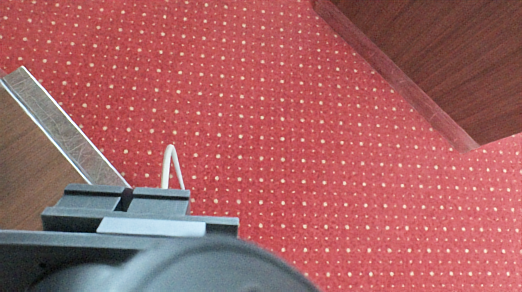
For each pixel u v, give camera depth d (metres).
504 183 1.329
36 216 0.342
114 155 1.108
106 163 0.394
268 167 1.185
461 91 1.145
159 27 1.268
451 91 1.175
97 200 0.155
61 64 1.164
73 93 1.143
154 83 1.202
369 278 1.134
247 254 0.062
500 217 1.283
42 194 0.349
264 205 1.144
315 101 1.290
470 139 1.250
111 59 1.200
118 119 1.144
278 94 1.272
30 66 1.144
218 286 0.052
